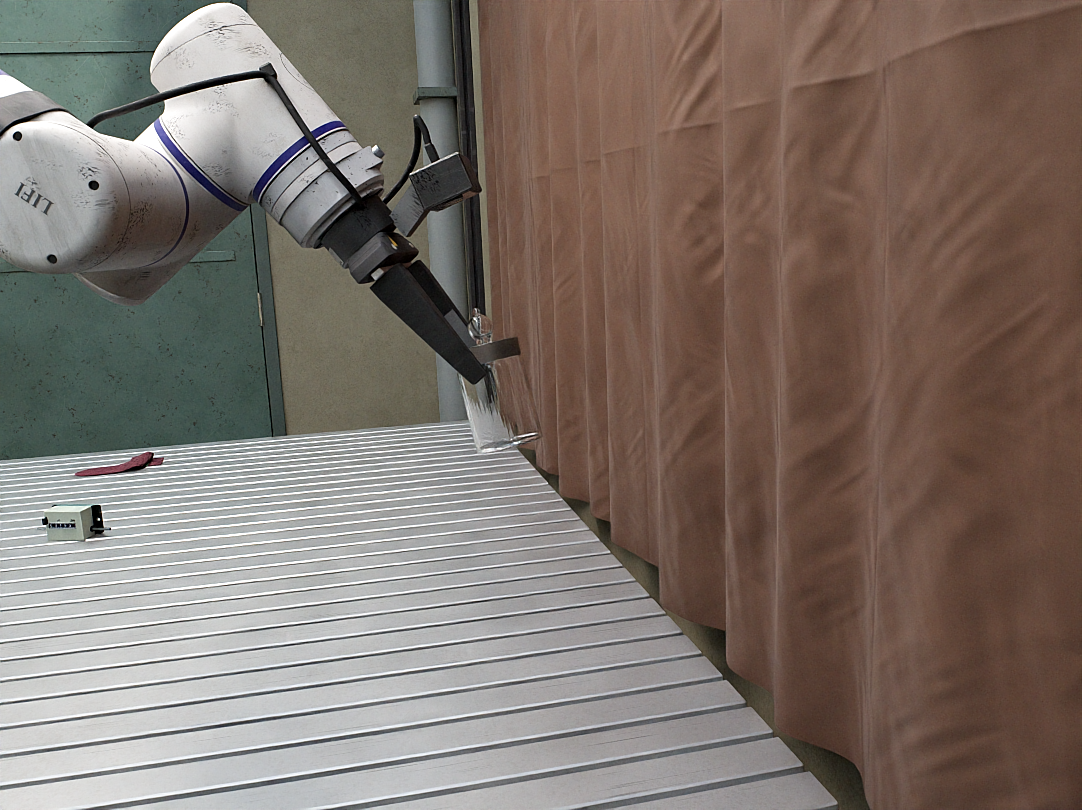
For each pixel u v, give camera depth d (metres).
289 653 0.866
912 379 0.514
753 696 0.899
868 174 0.567
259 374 2.771
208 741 0.715
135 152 0.655
